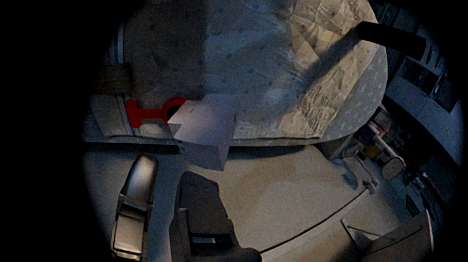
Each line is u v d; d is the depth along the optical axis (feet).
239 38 0.405
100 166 0.501
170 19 0.248
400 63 5.109
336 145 1.975
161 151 0.962
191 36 0.329
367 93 1.000
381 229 1.280
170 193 0.764
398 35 0.326
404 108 5.284
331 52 0.589
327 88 0.773
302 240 0.876
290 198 1.217
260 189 1.165
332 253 0.874
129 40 0.206
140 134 0.462
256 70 0.535
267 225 0.922
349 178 1.945
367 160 3.033
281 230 0.929
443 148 3.338
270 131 0.839
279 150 1.737
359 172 2.276
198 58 0.399
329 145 2.091
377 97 1.128
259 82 0.584
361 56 0.666
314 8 0.390
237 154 1.374
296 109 0.797
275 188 1.242
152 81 0.357
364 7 0.401
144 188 0.190
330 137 1.259
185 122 0.356
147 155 0.214
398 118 6.688
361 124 1.390
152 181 0.210
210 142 0.320
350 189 1.723
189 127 0.344
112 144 0.682
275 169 1.442
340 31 0.502
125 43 0.203
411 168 5.782
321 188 1.500
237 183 1.112
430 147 4.515
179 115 0.374
